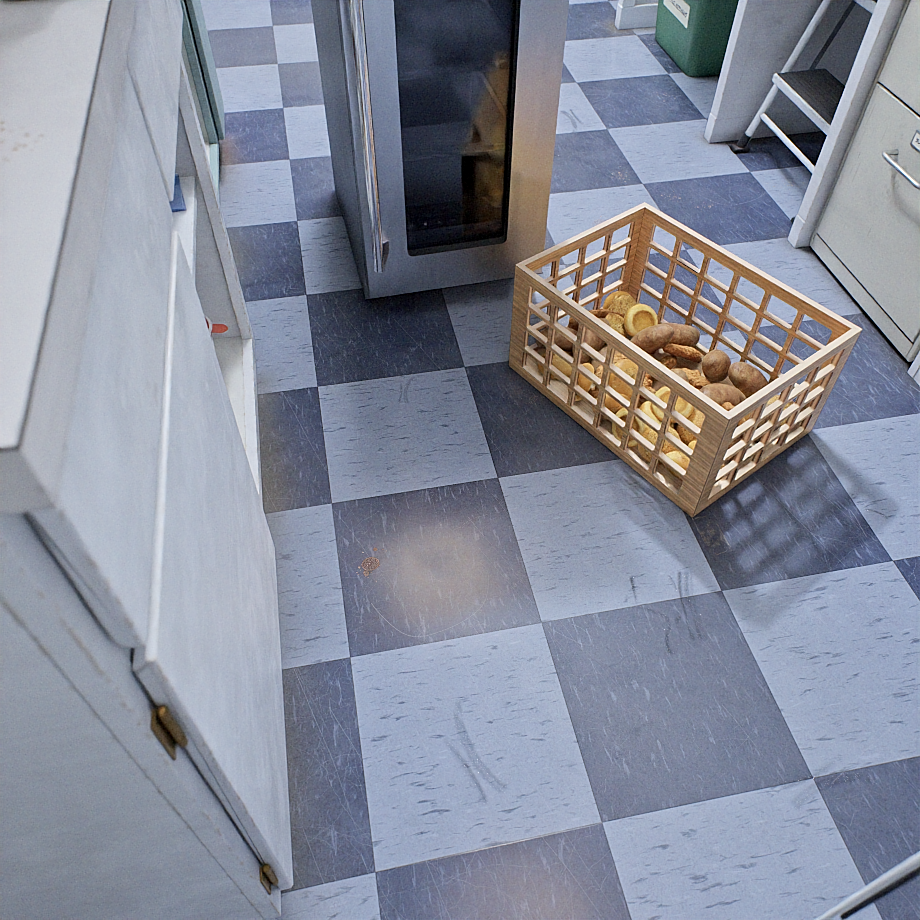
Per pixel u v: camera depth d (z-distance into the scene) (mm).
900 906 1009
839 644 1243
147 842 653
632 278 1722
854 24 2094
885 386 1621
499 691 1188
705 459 1299
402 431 1533
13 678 432
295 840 1052
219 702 653
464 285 1834
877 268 1695
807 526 1391
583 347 1421
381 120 1394
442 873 1027
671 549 1357
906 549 1360
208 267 1393
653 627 1260
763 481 1456
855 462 1487
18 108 474
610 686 1194
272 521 1391
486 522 1392
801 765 1121
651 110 2394
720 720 1162
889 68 1582
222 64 2581
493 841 1052
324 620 1264
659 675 1207
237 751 698
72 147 445
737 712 1170
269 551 1134
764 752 1132
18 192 415
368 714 1164
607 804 1084
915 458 1494
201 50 1894
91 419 435
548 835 1058
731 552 1354
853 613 1279
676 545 1362
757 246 1939
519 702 1177
